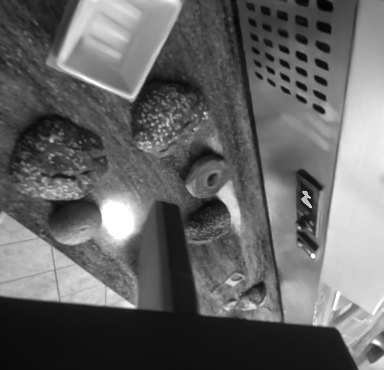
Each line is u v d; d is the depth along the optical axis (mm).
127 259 563
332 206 322
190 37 357
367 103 207
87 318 58
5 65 287
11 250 1495
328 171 294
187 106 373
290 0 217
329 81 226
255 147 540
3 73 290
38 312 56
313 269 497
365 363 2029
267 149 400
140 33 304
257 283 964
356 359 1867
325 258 420
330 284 470
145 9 294
